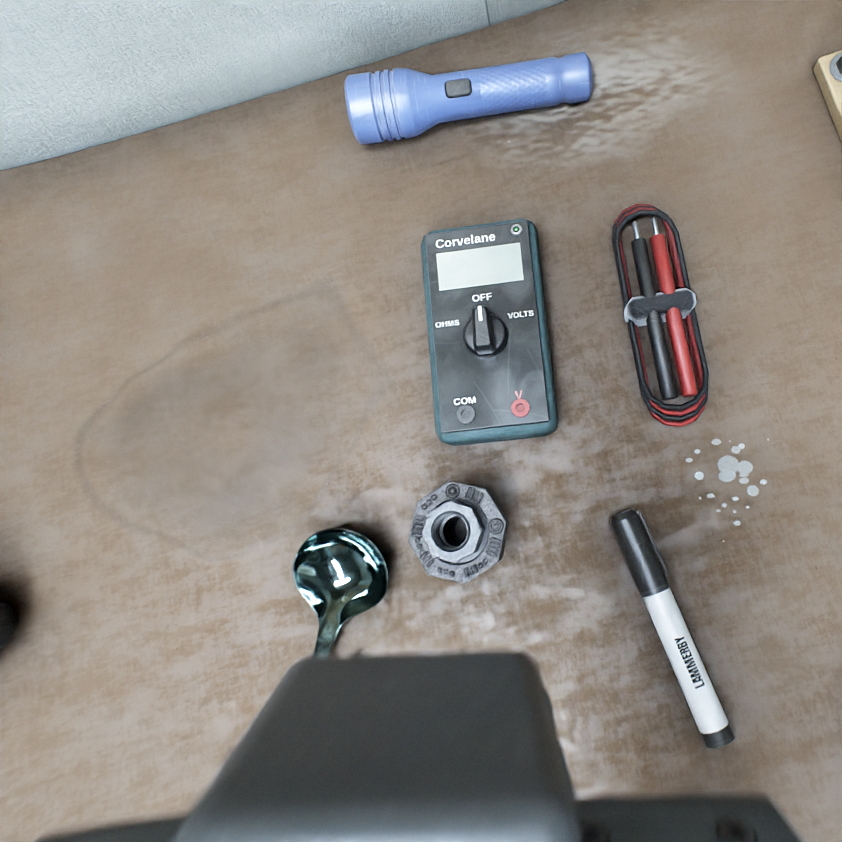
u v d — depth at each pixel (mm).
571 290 450
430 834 52
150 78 469
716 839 83
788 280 435
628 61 476
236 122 504
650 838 83
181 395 469
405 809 53
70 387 480
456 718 67
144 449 465
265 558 441
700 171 455
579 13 488
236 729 423
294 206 486
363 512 439
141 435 467
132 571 450
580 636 409
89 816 424
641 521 407
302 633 429
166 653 437
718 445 420
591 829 84
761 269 438
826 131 450
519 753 61
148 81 471
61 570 456
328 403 456
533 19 491
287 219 485
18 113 475
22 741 437
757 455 417
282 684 77
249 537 445
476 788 55
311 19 453
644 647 404
